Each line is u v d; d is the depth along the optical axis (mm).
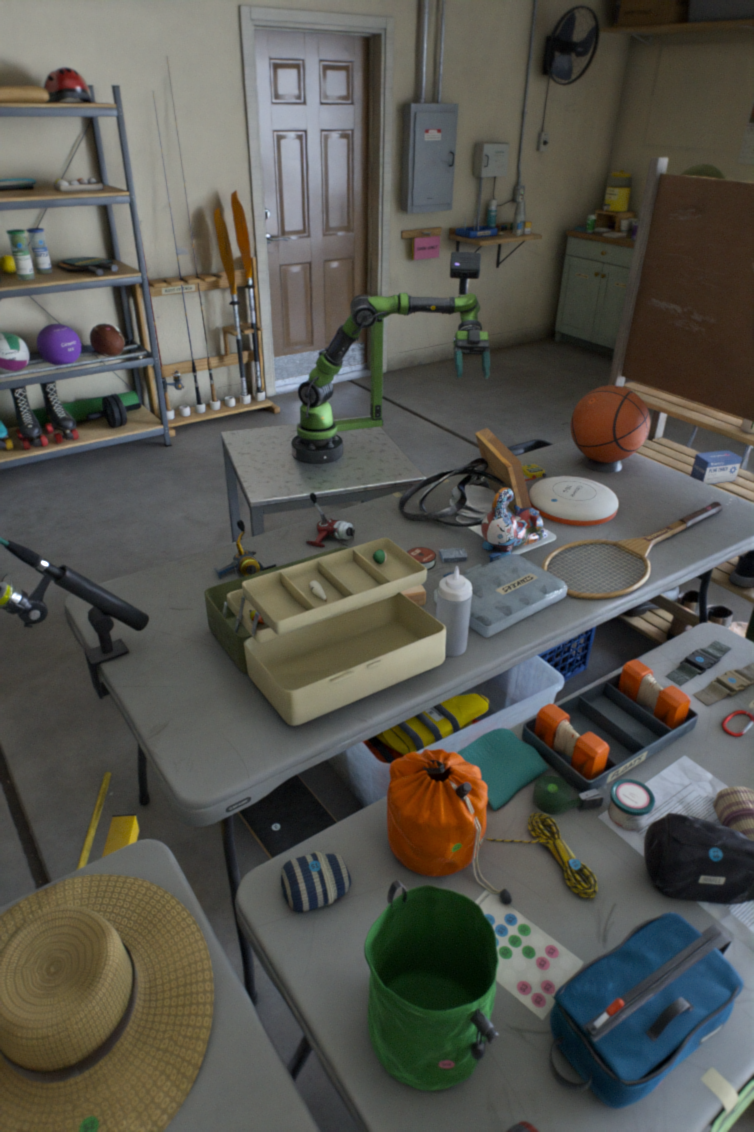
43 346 3819
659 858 1085
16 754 2306
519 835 1204
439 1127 863
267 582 1436
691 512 2150
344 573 1492
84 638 1620
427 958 993
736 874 1062
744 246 2058
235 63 4001
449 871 1125
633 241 5397
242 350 4773
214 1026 952
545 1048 936
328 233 4883
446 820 1068
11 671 2631
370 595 1396
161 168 4024
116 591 1766
